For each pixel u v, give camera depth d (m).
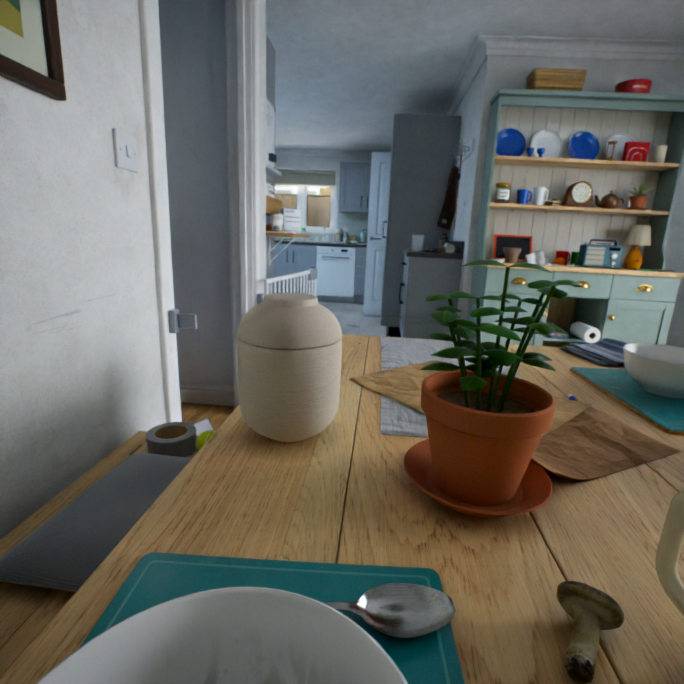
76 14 0.814
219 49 1.976
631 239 2.788
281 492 0.388
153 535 0.323
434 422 0.371
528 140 2.839
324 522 0.349
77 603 0.260
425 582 0.283
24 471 0.760
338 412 0.575
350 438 0.501
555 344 3.174
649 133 2.773
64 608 0.256
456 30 2.624
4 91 0.672
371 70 3.321
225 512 0.355
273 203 2.530
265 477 0.411
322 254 6.323
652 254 2.862
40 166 0.754
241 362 0.449
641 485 0.425
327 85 3.696
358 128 5.105
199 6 1.936
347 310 5.867
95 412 0.953
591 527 0.356
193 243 2.220
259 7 1.906
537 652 0.243
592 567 0.311
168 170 2.134
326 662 0.181
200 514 0.351
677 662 0.239
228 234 2.195
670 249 2.979
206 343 2.356
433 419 0.364
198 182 2.139
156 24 1.060
